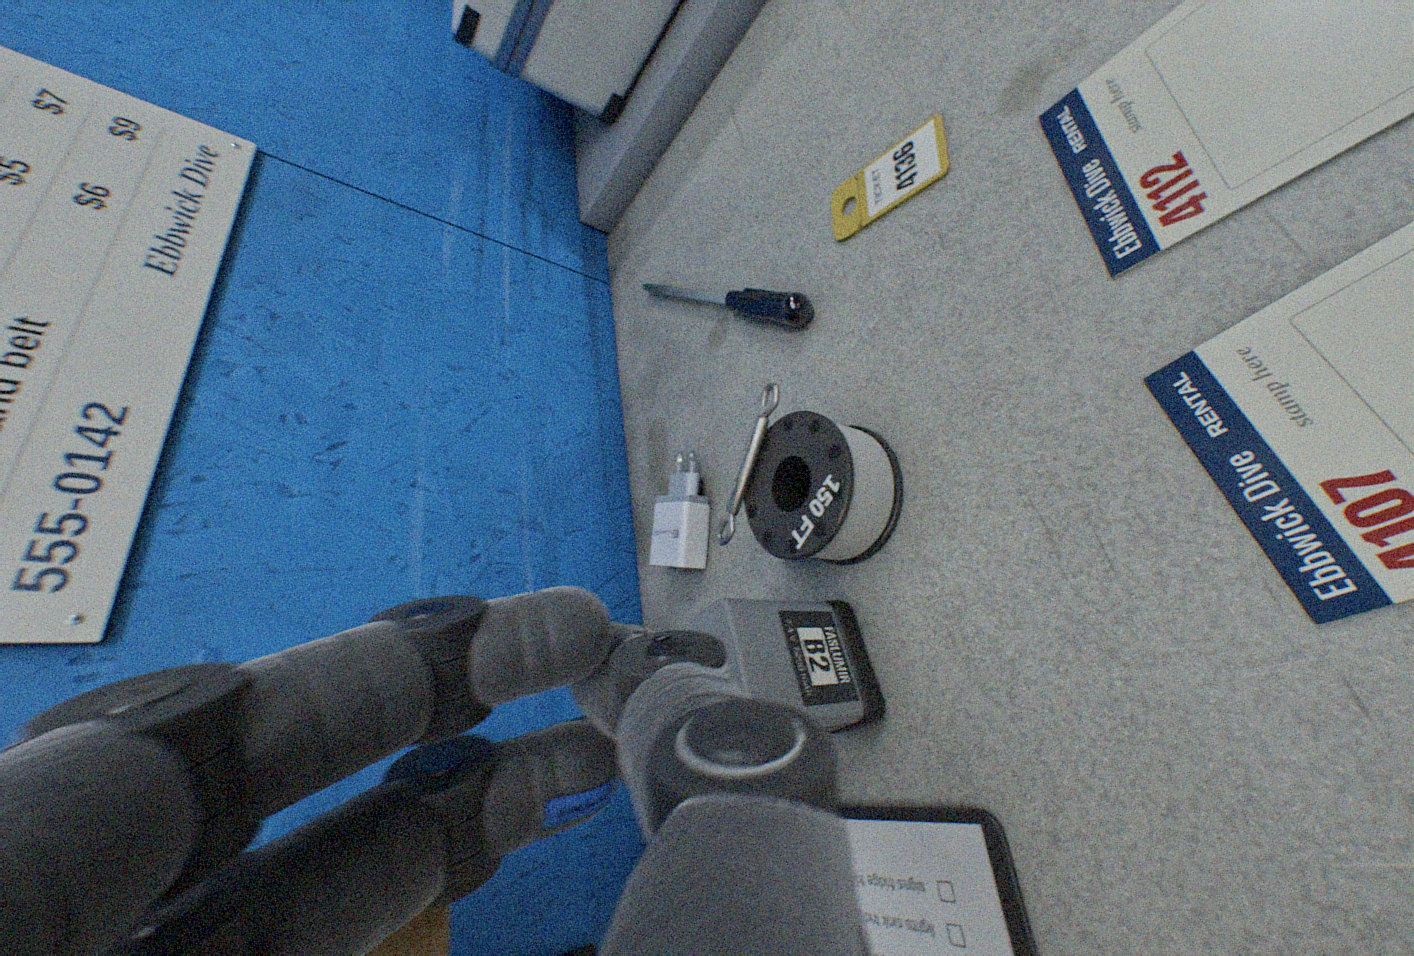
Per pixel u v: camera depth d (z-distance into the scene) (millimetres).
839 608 330
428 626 108
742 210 498
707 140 566
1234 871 198
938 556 302
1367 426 190
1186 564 222
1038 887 242
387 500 433
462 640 111
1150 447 238
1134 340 249
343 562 398
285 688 90
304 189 509
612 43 594
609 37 588
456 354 525
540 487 514
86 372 356
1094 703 238
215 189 456
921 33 373
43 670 297
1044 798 246
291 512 393
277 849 95
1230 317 224
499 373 543
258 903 86
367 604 395
